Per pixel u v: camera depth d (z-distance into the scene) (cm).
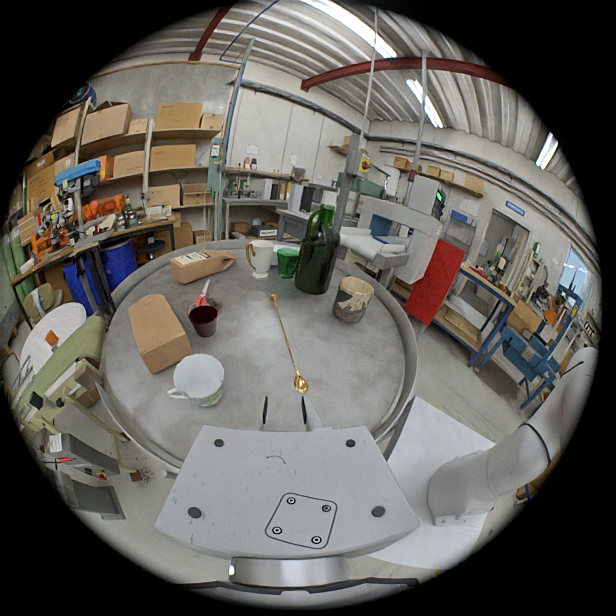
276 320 48.4
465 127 141.0
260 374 34.3
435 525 9.6
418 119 211.2
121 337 32.2
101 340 28.1
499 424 75.3
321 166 334.1
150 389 25.4
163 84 81.6
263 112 202.3
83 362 19.6
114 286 128.3
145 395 24.1
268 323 47.0
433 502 14.2
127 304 41.7
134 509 23.9
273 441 9.3
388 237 117.0
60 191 34.7
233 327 43.6
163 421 21.7
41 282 80.8
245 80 133.1
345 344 44.8
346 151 313.9
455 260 97.1
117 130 72.4
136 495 31.5
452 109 117.9
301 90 196.6
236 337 41.2
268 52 95.7
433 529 9.1
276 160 276.1
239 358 36.6
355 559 23.1
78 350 20.9
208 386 29.2
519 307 93.3
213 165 174.6
